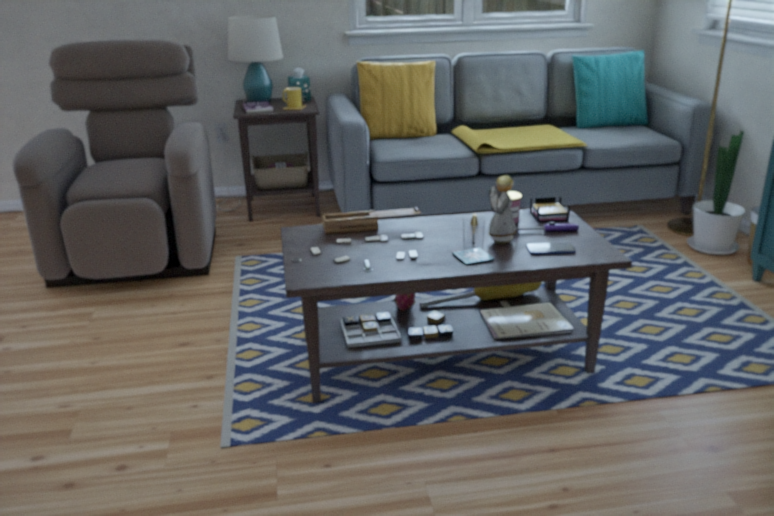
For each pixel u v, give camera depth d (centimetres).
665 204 419.3
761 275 319.5
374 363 261.5
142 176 326.4
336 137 358.6
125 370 260.9
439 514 191.6
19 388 251.1
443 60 402.1
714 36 380.6
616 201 425.7
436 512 192.3
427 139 390.1
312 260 236.1
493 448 216.6
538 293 280.4
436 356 241.1
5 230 397.4
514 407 235.0
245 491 201.1
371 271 227.2
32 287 328.0
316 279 222.3
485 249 242.3
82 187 315.1
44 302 313.5
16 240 383.0
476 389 245.0
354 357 238.4
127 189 314.2
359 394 243.4
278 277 332.5
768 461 209.1
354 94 414.3
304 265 232.4
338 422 229.0
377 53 426.7
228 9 404.1
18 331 289.5
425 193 369.2
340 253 241.2
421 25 429.6
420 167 360.8
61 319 298.5
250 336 281.5
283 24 411.9
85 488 203.3
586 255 236.2
